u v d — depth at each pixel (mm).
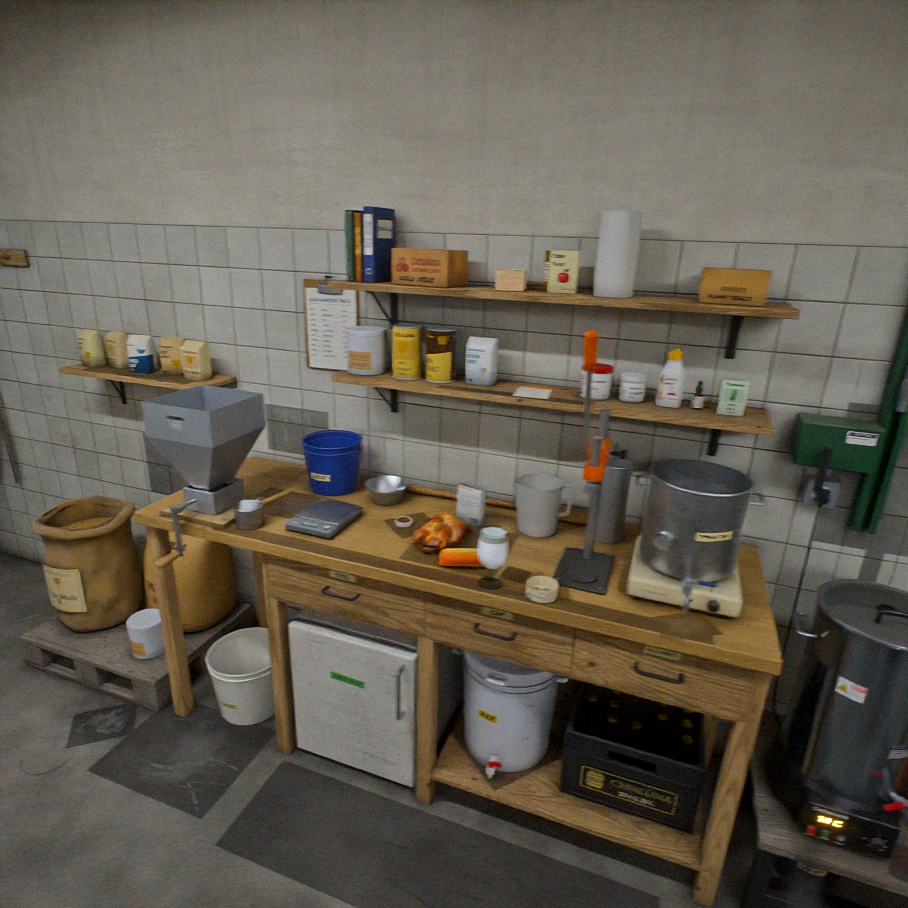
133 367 2479
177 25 2112
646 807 1811
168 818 1935
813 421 1700
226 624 2667
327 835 1897
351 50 1931
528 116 1809
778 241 1684
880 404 1716
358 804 2004
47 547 2441
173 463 1956
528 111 1805
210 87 2141
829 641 1524
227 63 2091
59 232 2587
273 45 2015
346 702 2024
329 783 2078
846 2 1482
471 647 1736
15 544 3406
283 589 1929
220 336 2457
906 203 1560
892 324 1647
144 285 2513
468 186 1933
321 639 1974
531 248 1920
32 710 2347
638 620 1538
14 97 2455
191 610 2530
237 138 2165
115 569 2533
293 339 2338
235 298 2374
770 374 1791
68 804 1970
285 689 2090
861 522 1821
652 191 1755
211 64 2113
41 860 1793
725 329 1796
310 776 2102
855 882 1810
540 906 1715
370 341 2037
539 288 1950
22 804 1965
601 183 1796
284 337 2350
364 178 2046
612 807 1857
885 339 1664
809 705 1598
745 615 1574
